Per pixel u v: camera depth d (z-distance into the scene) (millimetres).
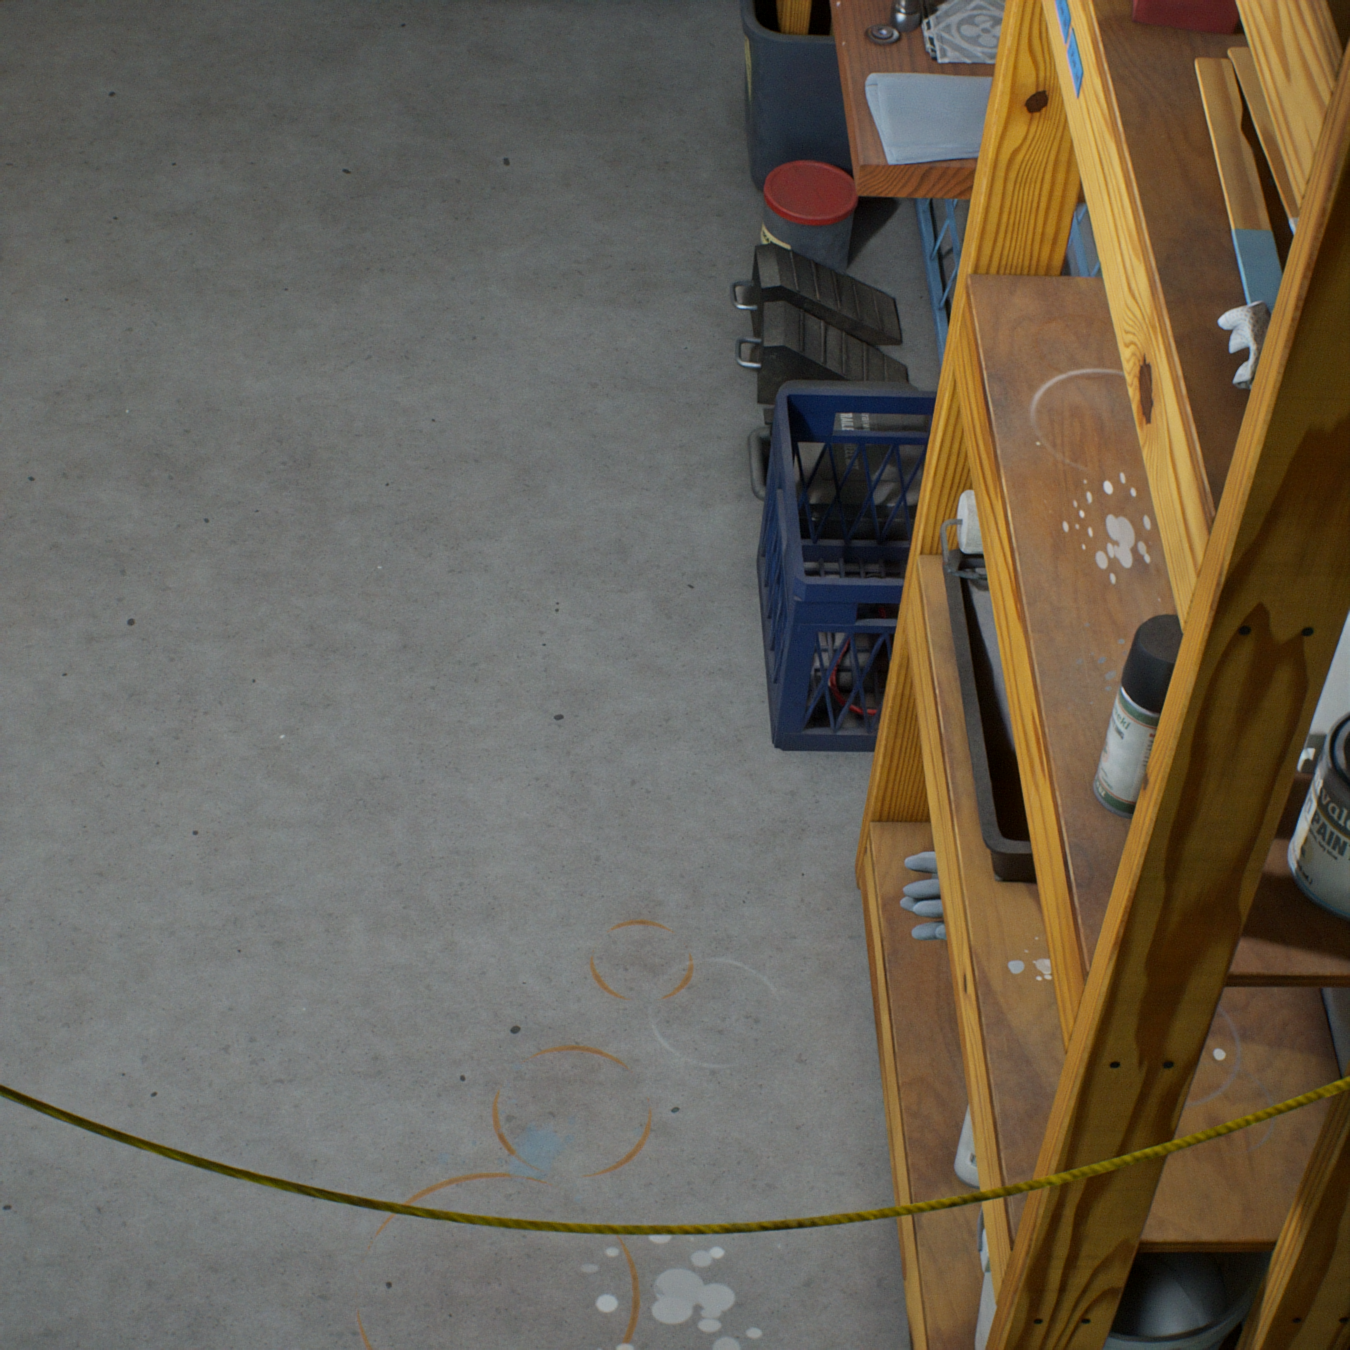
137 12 4413
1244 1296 2597
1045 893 2309
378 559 3659
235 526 3680
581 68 4399
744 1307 2969
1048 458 2531
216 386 3855
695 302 4046
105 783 3378
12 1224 2971
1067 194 2638
